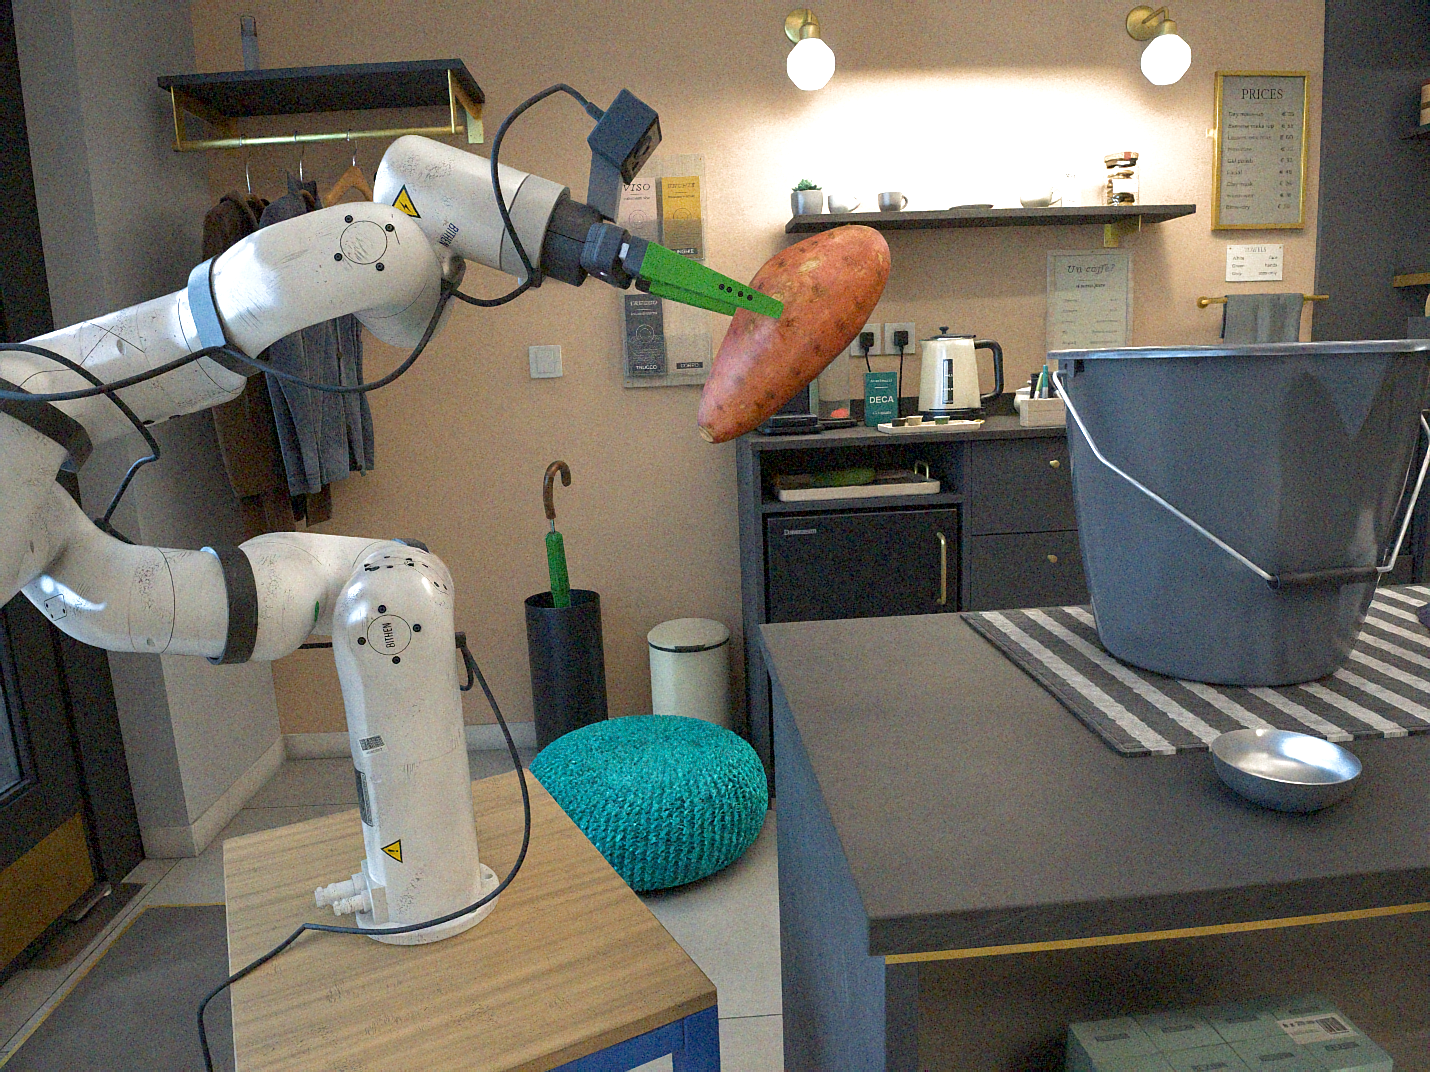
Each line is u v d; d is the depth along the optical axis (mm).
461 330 2486
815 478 2295
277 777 2567
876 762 655
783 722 922
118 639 695
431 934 766
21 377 571
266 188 2394
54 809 1849
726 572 2644
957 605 2237
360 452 2374
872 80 2416
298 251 599
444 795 773
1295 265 2558
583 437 2554
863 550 2161
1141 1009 802
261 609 711
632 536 2612
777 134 2431
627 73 2385
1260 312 2491
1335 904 486
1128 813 564
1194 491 701
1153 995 800
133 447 1988
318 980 722
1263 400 659
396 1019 675
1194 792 585
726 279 651
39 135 1839
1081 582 2199
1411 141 2488
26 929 1735
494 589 2621
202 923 1863
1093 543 802
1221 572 709
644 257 632
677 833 1848
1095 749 657
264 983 720
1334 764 574
